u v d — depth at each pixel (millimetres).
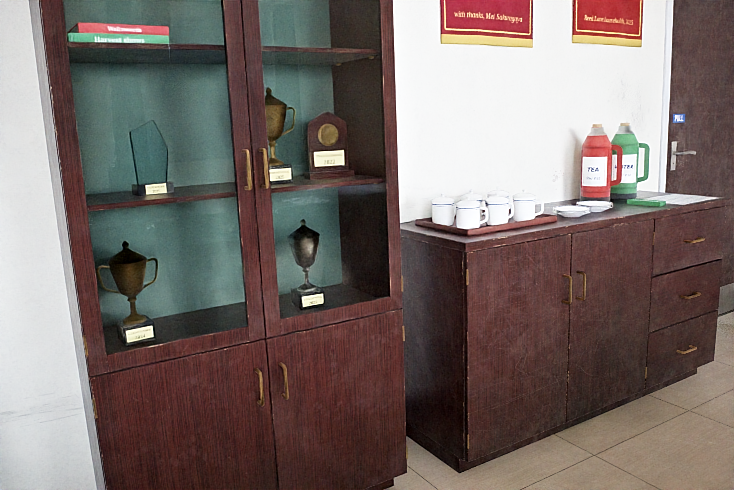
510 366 2111
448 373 2099
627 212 2378
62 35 1332
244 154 1590
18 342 1729
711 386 2751
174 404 1593
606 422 2474
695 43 3166
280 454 1781
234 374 1668
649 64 2990
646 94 3011
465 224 2077
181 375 1591
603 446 2293
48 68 1328
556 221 2233
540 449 2295
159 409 1574
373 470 1970
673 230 2496
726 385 2753
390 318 1913
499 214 2140
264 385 1721
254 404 1713
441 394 2152
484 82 2467
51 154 1551
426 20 2280
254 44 1560
